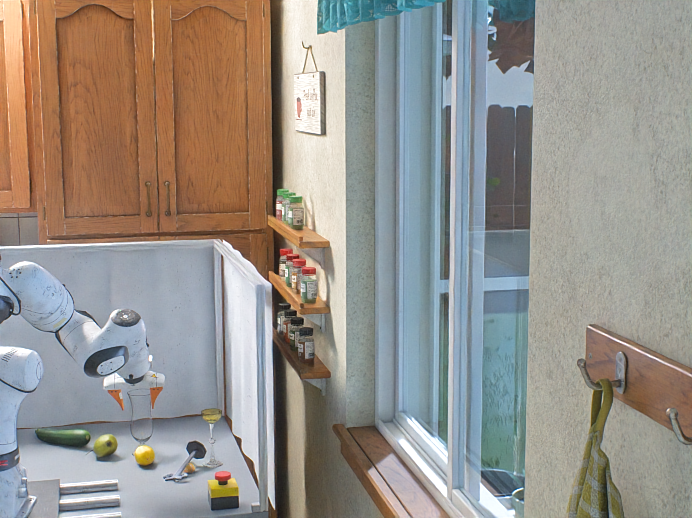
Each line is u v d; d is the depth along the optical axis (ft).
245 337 9.691
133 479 9.280
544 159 4.790
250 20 11.433
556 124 4.650
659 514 3.890
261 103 11.588
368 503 8.406
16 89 11.475
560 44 4.579
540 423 4.947
